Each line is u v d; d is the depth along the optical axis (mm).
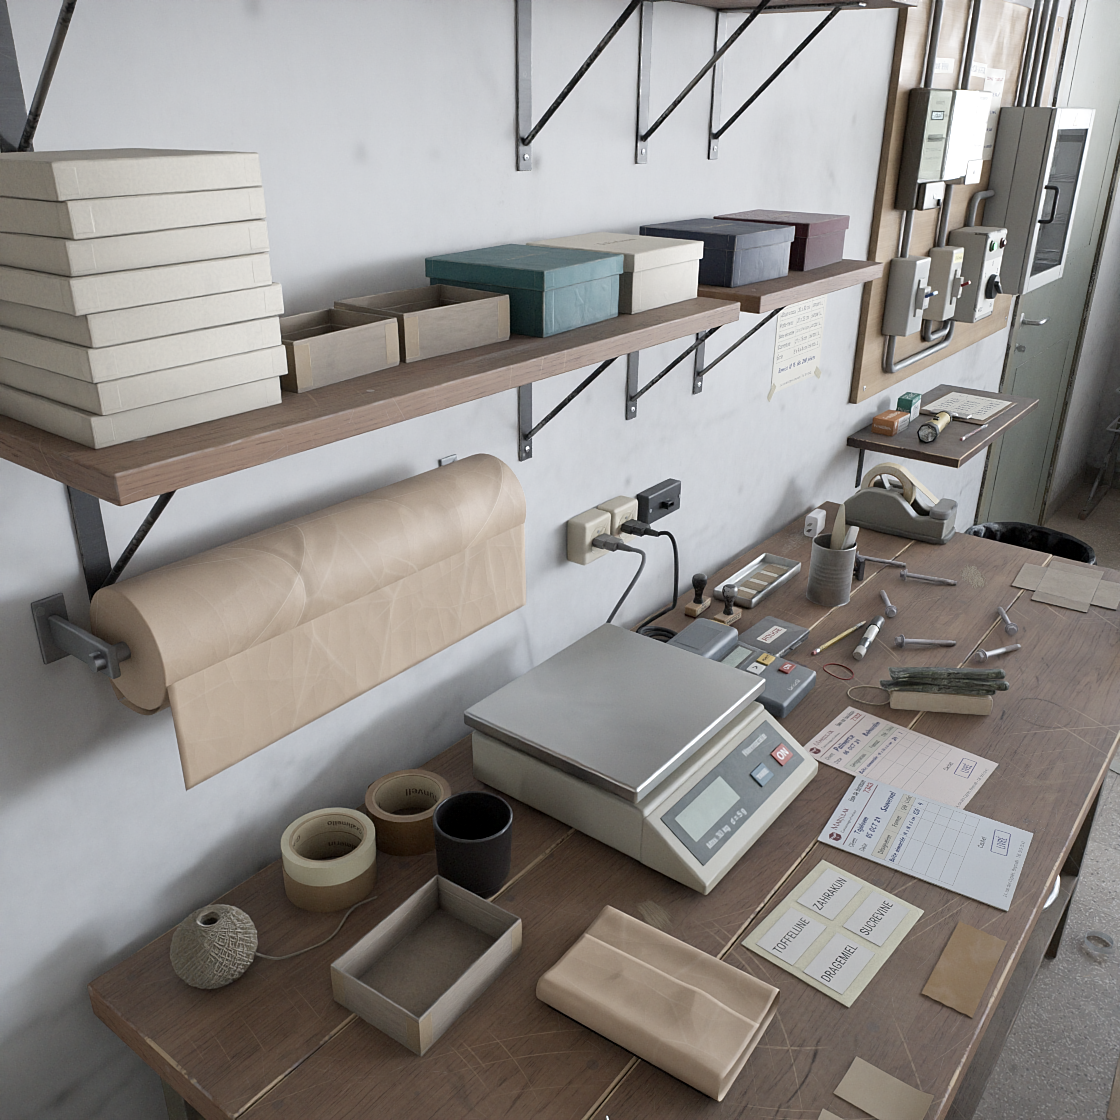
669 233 1321
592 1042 925
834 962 1013
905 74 1979
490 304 958
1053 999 2041
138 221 643
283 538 934
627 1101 871
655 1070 899
